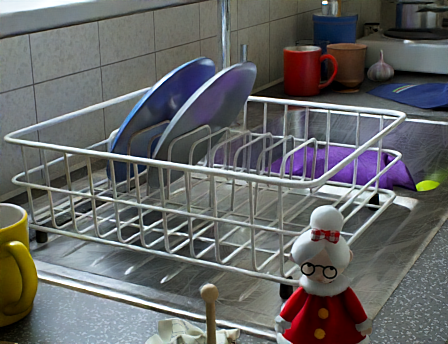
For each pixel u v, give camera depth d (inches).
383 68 67.76
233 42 60.99
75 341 26.75
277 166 52.69
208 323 21.12
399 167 50.04
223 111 40.42
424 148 55.37
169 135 36.47
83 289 30.31
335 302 21.76
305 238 21.43
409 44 70.64
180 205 37.54
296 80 62.84
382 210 36.04
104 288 30.26
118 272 32.37
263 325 27.42
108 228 36.77
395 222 37.25
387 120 56.24
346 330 21.84
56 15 42.42
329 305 21.71
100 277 31.35
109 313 28.64
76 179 43.75
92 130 46.67
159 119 40.07
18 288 27.68
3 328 27.69
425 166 55.61
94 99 46.44
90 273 31.72
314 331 21.77
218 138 41.64
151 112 38.48
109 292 29.92
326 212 21.10
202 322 27.83
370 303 28.75
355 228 36.60
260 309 29.10
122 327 27.63
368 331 21.79
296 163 50.36
